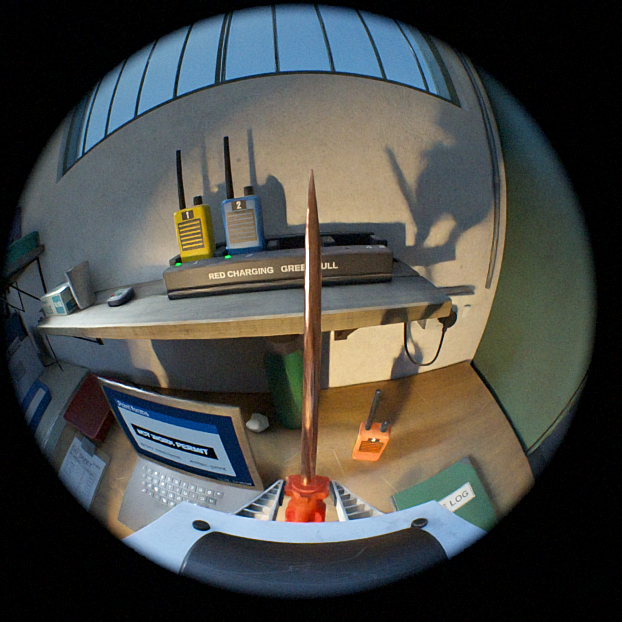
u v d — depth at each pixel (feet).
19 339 1.183
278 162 1.110
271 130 1.010
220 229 1.277
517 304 1.198
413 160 1.082
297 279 0.993
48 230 1.022
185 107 0.856
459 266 1.417
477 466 0.827
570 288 0.526
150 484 0.862
